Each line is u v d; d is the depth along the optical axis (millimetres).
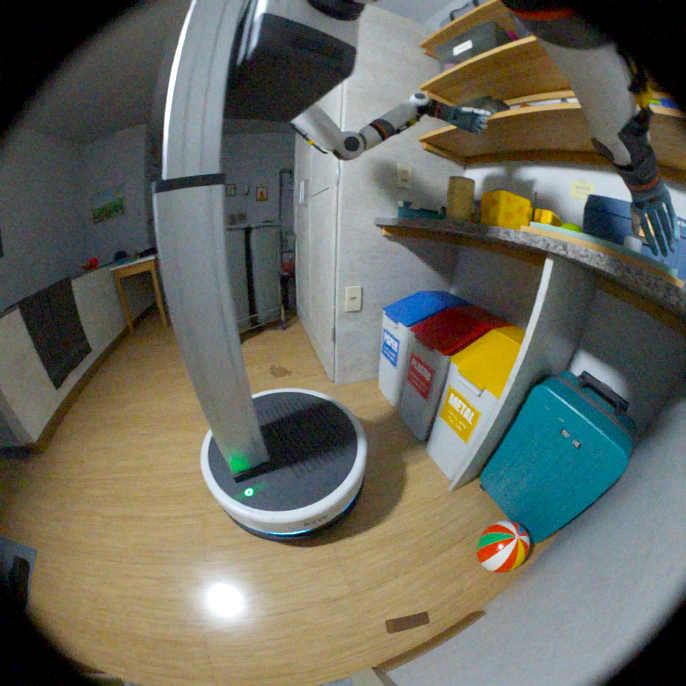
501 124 452
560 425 454
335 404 827
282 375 1405
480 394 627
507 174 725
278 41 125
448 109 430
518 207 424
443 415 812
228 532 598
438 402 882
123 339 1738
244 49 127
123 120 1045
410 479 836
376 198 895
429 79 603
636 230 158
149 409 1032
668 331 282
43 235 914
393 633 357
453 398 749
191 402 1129
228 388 420
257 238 1448
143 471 711
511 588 384
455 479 739
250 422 485
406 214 765
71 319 950
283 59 157
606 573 114
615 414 373
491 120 451
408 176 871
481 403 631
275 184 3381
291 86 234
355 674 239
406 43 457
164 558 449
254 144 2845
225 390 418
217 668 199
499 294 978
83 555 299
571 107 202
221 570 478
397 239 1029
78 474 561
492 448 701
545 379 572
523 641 120
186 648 221
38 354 621
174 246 265
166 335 1836
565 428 441
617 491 314
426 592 461
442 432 831
